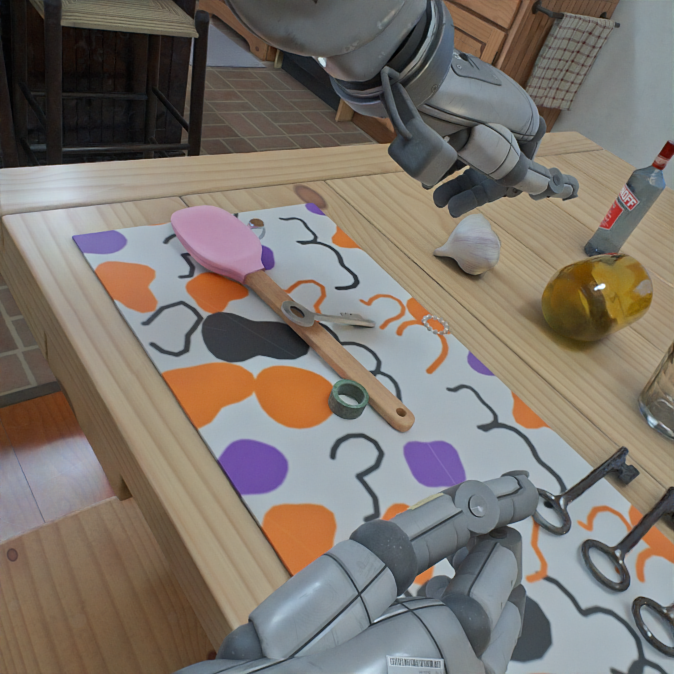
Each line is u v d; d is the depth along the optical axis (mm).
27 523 1060
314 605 148
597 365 567
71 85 1656
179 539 330
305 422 408
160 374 408
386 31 263
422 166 226
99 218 520
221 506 347
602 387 542
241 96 2789
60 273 454
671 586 392
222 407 398
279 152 716
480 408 469
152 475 350
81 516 632
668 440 512
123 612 574
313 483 373
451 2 2262
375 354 482
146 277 474
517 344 556
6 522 1052
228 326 458
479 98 312
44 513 1082
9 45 1500
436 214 711
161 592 598
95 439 439
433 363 495
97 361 401
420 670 144
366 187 712
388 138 2780
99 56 1650
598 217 849
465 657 153
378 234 636
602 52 2452
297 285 522
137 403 385
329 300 519
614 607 367
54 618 554
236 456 372
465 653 154
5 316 1400
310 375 444
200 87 1471
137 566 610
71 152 1398
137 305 447
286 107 2844
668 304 706
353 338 490
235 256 504
